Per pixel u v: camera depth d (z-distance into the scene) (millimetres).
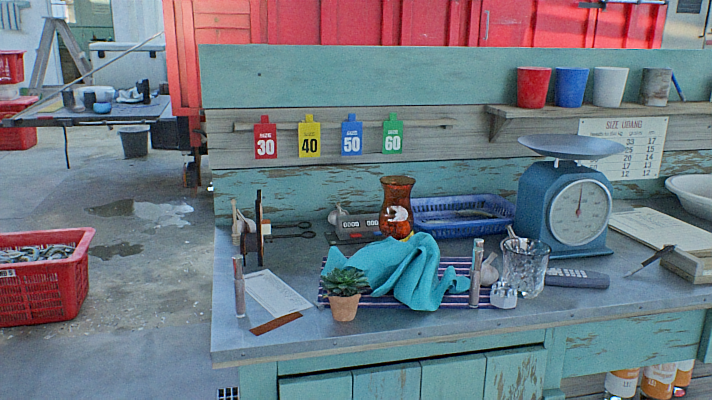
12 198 4215
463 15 3768
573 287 1115
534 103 1417
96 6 11368
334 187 1457
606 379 1618
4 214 3869
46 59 6805
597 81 1477
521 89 1422
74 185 4575
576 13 3959
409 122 1389
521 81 1416
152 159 5481
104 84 4625
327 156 1428
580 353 1118
